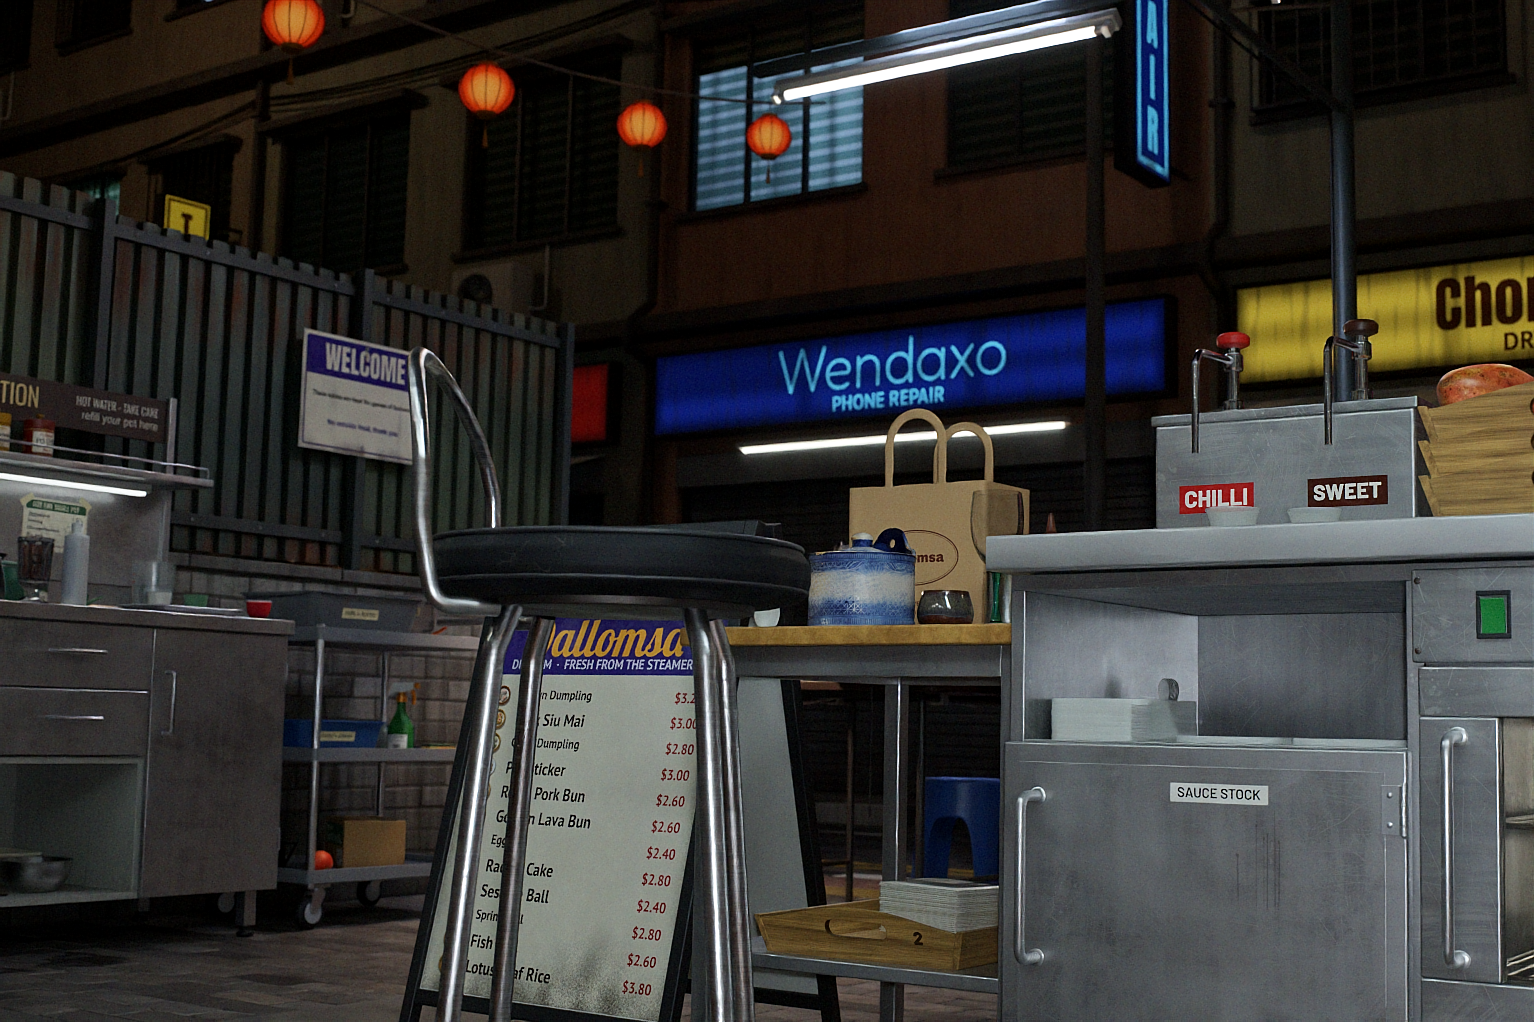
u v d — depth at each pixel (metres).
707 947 1.617
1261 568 2.037
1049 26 5.814
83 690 4.791
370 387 6.560
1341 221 6.637
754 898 3.220
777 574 1.676
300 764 6.173
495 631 1.678
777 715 3.137
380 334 6.689
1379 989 1.895
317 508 6.420
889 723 3.050
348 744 5.702
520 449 7.281
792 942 2.558
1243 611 2.508
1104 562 2.102
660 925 2.885
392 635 5.714
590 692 3.129
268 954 4.882
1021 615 2.201
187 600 5.211
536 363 7.345
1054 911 2.113
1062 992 2.097
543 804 3.103
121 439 5.821
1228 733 2.566
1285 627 2.534
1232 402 2.459
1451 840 1.823
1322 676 2.498
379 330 6.686
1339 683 2.484
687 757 2.967
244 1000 4.106
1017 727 2.189
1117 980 2.061
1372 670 2.460
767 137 13.290
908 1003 4.298
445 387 1.865
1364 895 1.914
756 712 3.161
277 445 6.292
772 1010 4.156
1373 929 1.905
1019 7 5.857
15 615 4.628
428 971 3.120
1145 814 2.062
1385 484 2.284
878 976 2.449
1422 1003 1.867
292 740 5.588
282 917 5.778
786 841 3.164
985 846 6.055
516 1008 2.977
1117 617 2.399
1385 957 1.895
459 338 7.028
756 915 2.584
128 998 4.074
